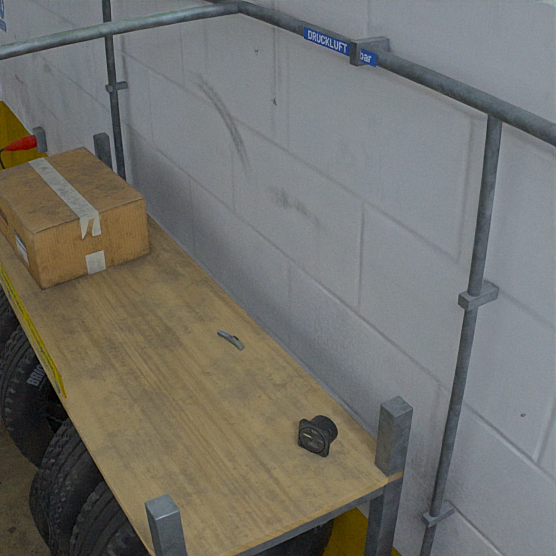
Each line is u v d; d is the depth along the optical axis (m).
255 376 1.560
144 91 2.198
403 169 1.264
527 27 0.928
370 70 1.256
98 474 1.669
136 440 1.405
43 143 3.526
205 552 1.185
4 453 3.590
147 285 1.846
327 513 1.287
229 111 1.757
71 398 1.503
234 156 1.803
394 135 1.256
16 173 2.036
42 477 1.781
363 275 1.470
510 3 0.938
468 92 0.994
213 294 1.810
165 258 1.949
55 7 2.811
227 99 1.747
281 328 1.855
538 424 1.141
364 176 1.369
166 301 1.788
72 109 2.958
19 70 3.698
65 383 1.542
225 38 1.666
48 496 1.733
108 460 1.360
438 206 1.213
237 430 1.428
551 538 1.175
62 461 1.709
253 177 1.750
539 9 0.898
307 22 1.297
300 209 1.606
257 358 1.609
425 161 1.207
